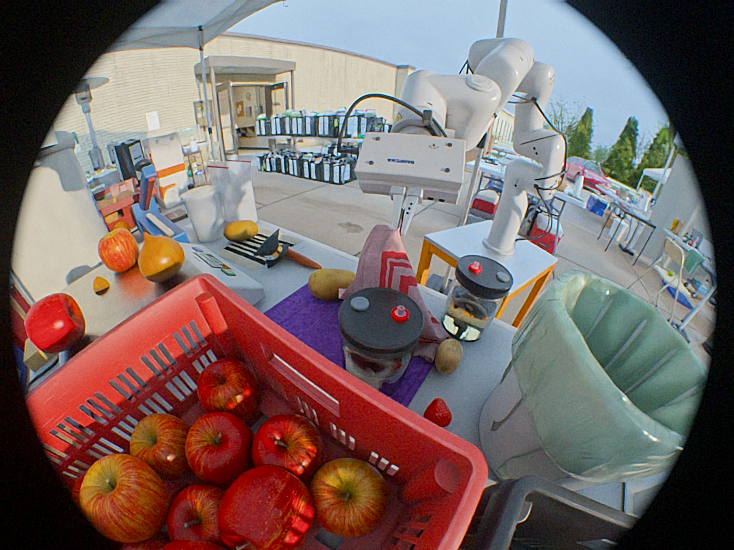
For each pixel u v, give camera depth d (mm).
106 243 278
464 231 868
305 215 2636
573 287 215
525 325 1458
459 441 118
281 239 634
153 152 700
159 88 3342
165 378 216
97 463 109
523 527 123
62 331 163
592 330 233
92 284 290
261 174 4319
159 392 212
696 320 1557
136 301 268
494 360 363
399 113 278
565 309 234
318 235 2259
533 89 388
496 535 77
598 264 2321
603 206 4408
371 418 148
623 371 200
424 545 90
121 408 172
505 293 315
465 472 111
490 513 96
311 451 192
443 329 386
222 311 233
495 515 90
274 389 278
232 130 4786
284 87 5269
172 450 172
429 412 266
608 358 221
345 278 425
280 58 5232
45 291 290
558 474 148
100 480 102
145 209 603
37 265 261
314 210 2762
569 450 132
